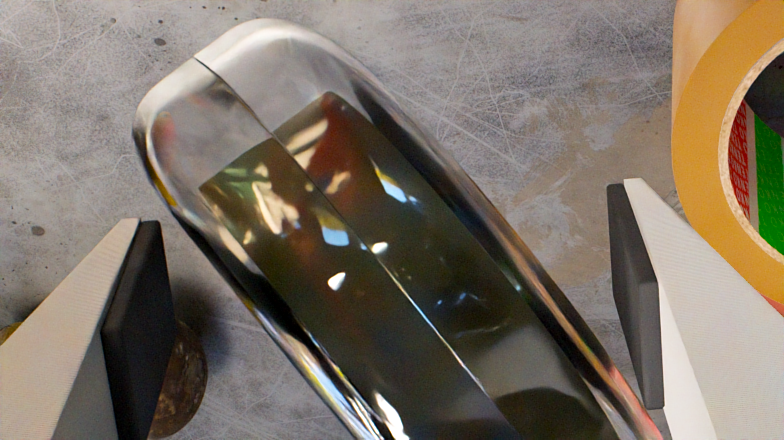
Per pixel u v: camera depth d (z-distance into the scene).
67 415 0.162
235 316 0.536
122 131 0.492
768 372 0.162
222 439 0.569
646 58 0.481
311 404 0.560
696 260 0.189
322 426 0.567
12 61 0.477
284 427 0.566
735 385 0.160
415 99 0.488
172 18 0.470
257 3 0.468
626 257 0.196
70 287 0.188
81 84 0.482
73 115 0.489
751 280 0.459
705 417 0.157
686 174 0.439
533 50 0.479
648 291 0.185
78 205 0.508
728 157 0.441
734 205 0.444
